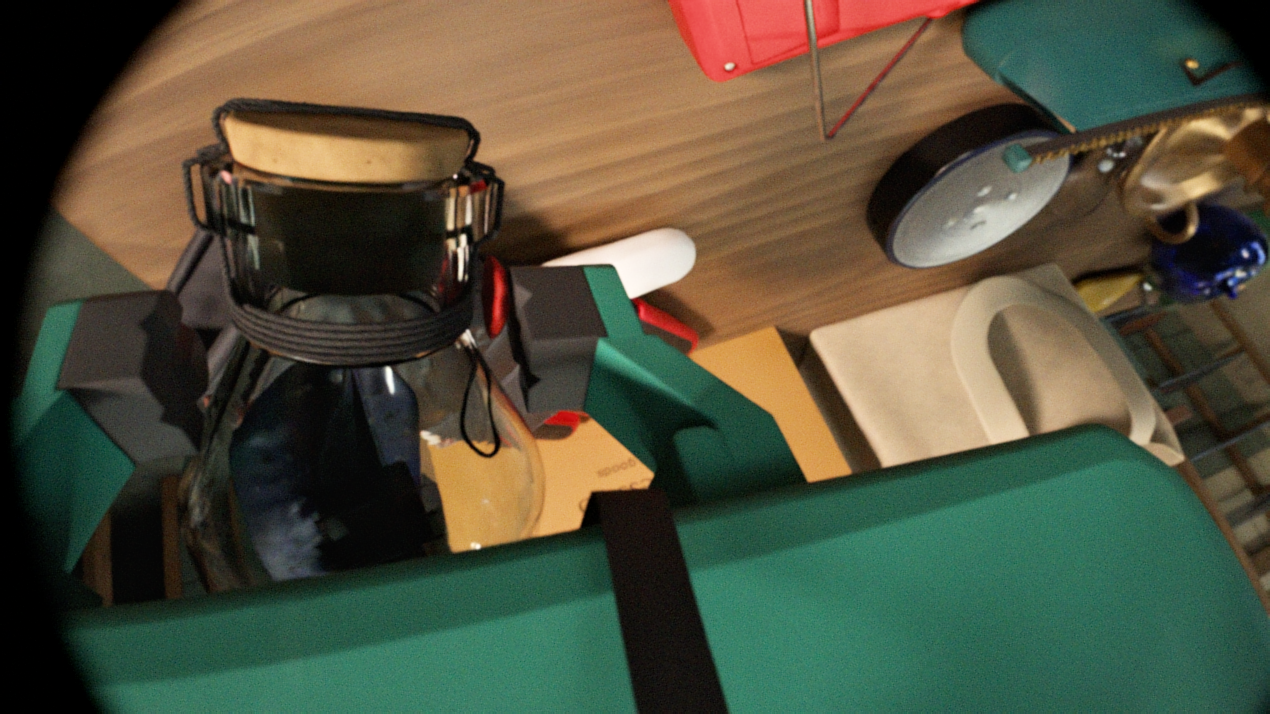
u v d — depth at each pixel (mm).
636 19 195
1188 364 2410
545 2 179
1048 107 206
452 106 204
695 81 228
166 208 195
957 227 350
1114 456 71
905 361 480
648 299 366
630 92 224
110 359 55
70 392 52
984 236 371
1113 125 199
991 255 461
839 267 404
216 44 151
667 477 68
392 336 65
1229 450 2197
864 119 277
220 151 55
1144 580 60
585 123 231
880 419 449
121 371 54
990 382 395
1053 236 463
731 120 254
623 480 416
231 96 169
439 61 186
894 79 257
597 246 304
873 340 484
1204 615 59
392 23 168
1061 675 50
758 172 290
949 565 55
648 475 416
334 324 61
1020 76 213
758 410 71
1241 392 2323
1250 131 306
